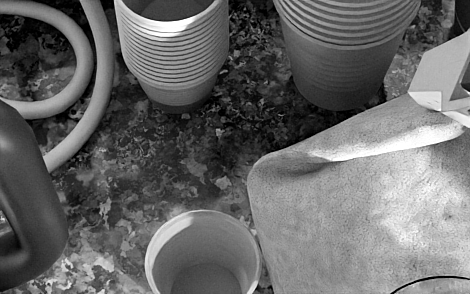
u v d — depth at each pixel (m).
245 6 0.730
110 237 0.669
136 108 0.702
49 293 0.655
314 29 0.622
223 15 0.632
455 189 0.567
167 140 0.693
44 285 0.657
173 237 0.636
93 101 0.690
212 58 0.650
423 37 0.721
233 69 0.712
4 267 0.584
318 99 0.692
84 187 0.681
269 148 0.691
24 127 0.491
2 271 0.585
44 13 0.714
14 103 0.692
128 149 0.691
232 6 0.730
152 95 0.682
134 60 0.649
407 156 0.572
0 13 0.714
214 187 0.681
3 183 0.504
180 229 0.635
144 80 0.661
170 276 0.651
